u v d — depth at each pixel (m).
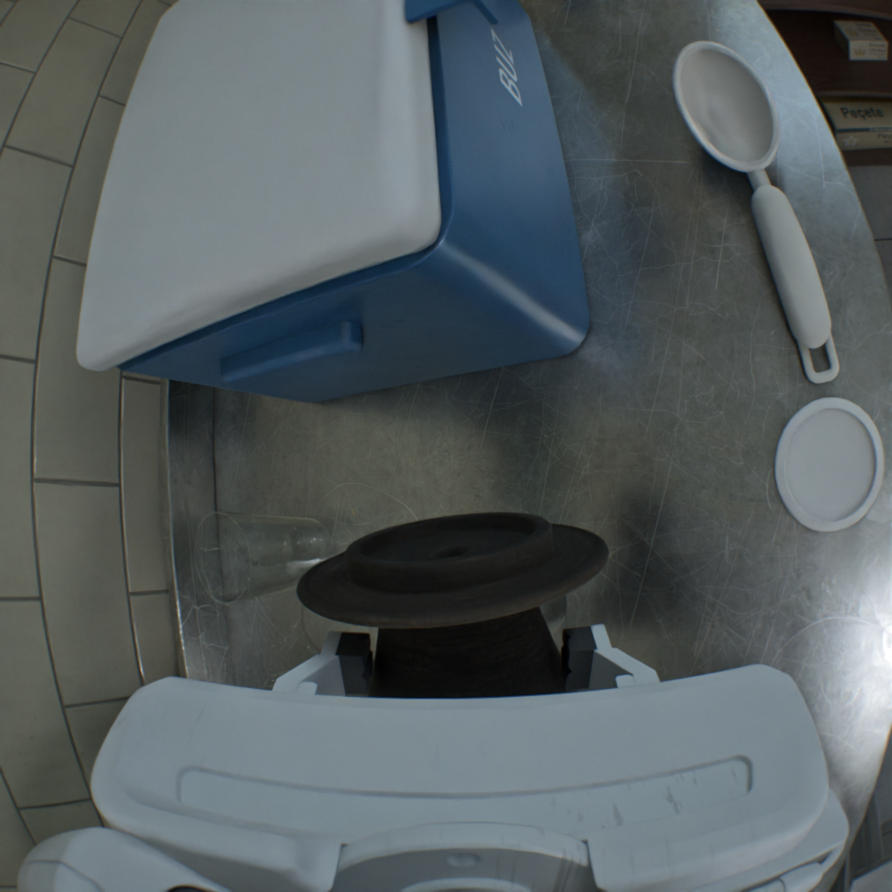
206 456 0.553
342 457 0.482
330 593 0.188
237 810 0.110
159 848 0.087
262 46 0.255
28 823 0.274
